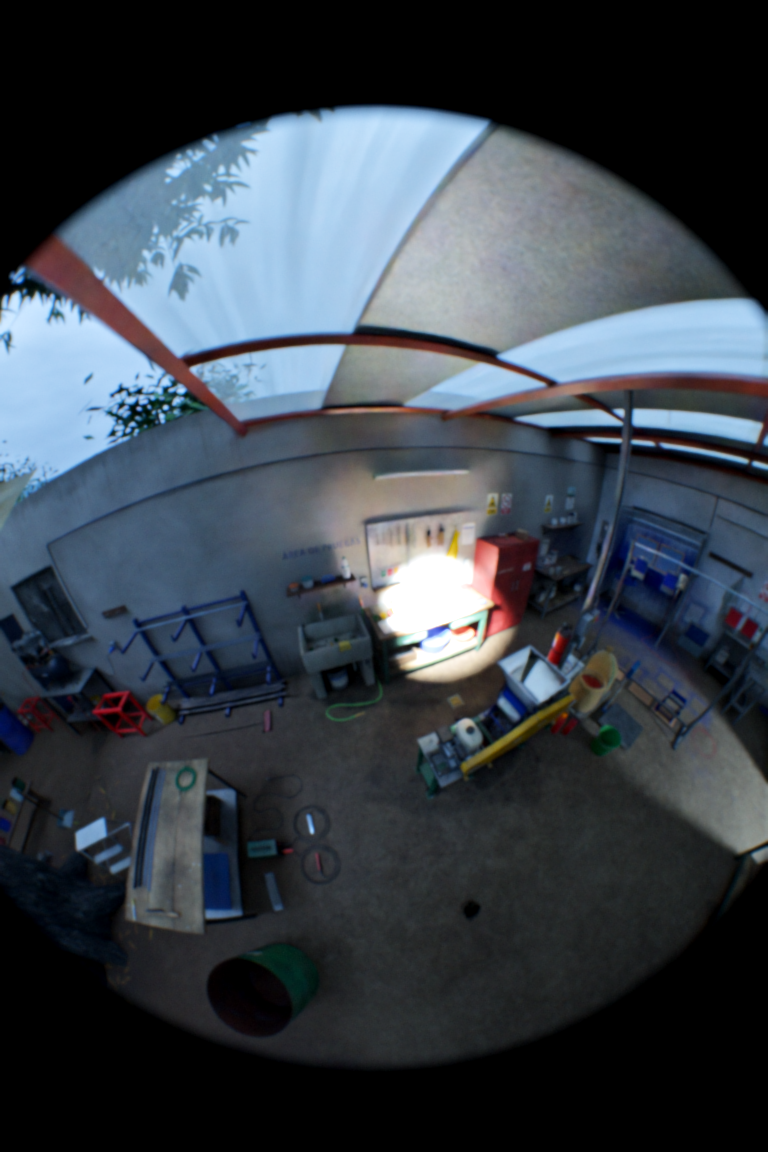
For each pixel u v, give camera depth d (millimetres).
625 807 1118
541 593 3881
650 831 790
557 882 847
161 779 1212
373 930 816
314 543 2578
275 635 2934
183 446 1690
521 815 1468
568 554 4201
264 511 2255
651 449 2327
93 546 1666
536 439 2780
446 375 1318
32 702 1766
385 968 529
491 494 2978
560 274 256
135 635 2100
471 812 1612
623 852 786
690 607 2324
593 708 2091
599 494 3783
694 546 2118
